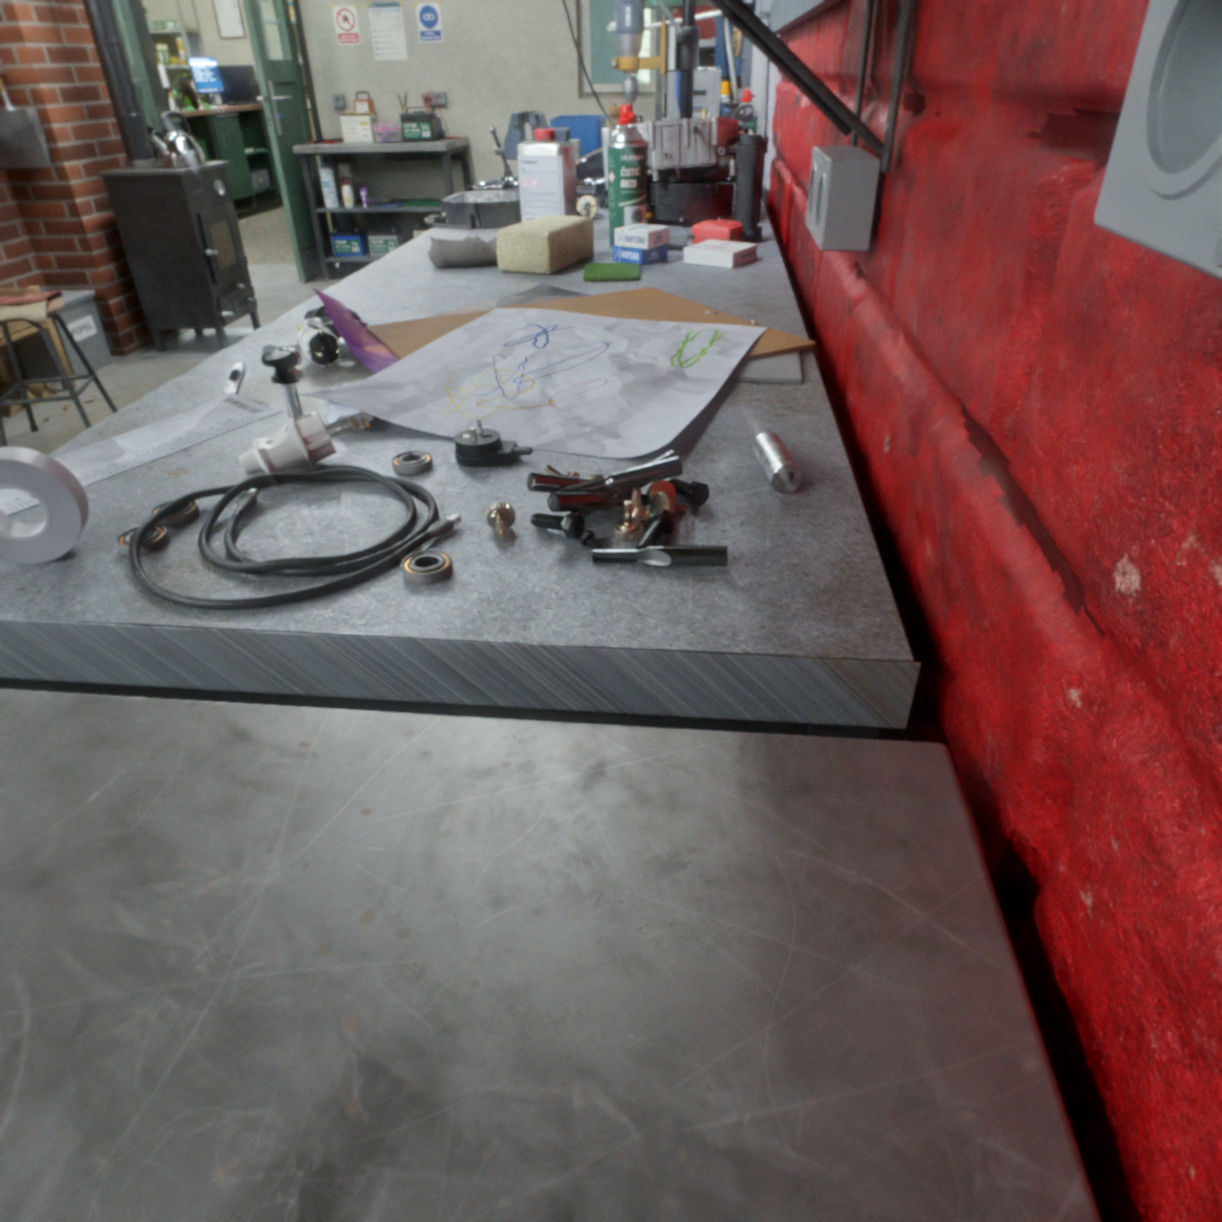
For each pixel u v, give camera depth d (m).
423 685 0.473
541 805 0.350
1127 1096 0.252
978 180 0.434
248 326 4.563
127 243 3.872
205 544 0.536
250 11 4.639
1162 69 0.173
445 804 0.351
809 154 1.218
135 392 3.648
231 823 0.344
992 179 0.417
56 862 0.328
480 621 0.468
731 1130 0.242
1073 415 0.313
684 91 2.104
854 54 0.837
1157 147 0.174
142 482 0.636
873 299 0.742
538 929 0.300
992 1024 0.267
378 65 5.221
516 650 0.453
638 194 1.359
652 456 0.661
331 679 0.478
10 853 0.332
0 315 2.766
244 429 0.727
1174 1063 0.229
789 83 1.727
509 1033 0.267
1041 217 0.356
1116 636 0.274
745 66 3.386
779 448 0.612
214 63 8.623
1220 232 0.150
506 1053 0.262
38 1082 0.255
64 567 0.527
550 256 1.225
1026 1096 0.248
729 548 0.533
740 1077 0.254
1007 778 0.369
